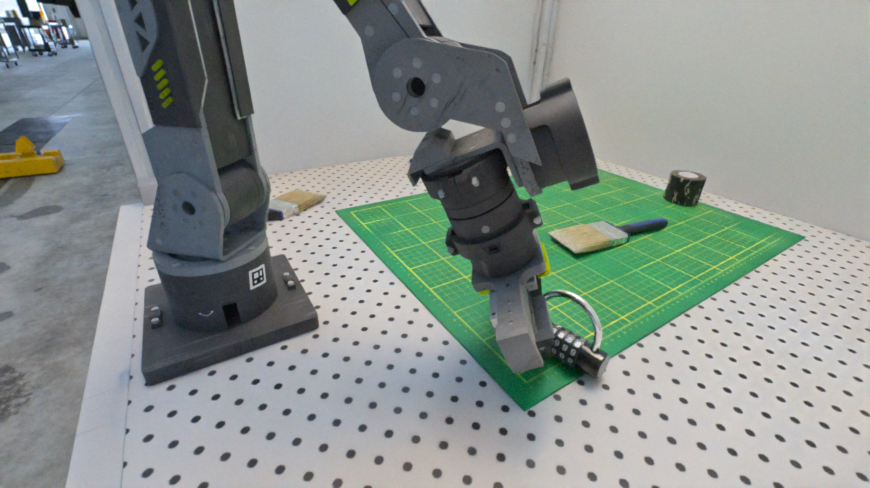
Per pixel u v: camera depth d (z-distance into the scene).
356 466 0.268
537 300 0.314
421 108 0.243
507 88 0.229
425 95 0.239
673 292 0.463
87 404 0.307
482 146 0.258
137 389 0.318
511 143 0.242
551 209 0.676
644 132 0.874
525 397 0.320
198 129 0.286
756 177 0.718
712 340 0.395
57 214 2.340
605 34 0.899
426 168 0.272
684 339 0.395
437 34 0.278
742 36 0.688
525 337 0.246
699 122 0.777
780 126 0.673
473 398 0.321
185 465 0.264
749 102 0.701
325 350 0.364
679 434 0.299
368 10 0.229
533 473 0.268
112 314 0.403
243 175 0.339
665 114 0.828
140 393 0.314
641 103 0.865
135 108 0.612
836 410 0.324
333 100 0.811
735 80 0.711
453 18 0.886
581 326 0.402
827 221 0.649
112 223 2.261
